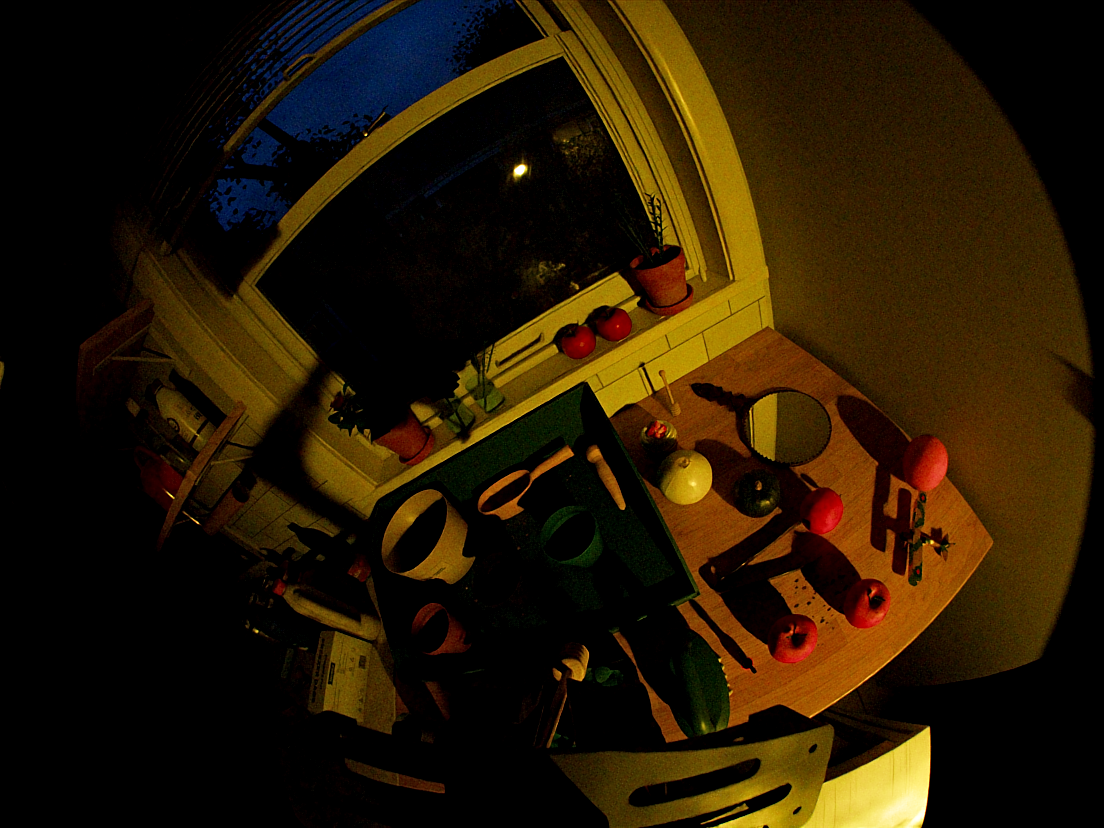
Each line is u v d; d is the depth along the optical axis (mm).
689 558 415
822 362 502
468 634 475
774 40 148
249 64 168
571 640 412
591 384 629
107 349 230
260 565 838
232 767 704
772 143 305
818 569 298
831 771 111
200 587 959
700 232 538
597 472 576
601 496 563
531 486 610
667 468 458
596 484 586
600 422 653
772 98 237
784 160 309
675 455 465
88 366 186
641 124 413
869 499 301
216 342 426
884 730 115
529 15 291
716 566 385
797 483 388
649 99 368
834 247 327
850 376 431
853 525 299
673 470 446
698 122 346
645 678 329
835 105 160
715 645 315
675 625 361
